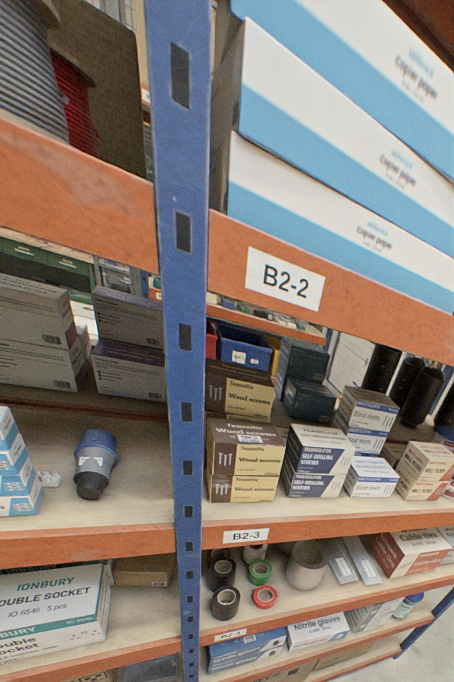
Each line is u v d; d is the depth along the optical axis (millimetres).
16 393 545
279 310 289
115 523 398
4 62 182
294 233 281
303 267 273
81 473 400
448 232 334
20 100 193
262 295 275
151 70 177
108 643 591
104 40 364
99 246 217
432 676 1649
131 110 404
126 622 630
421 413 1070
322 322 312
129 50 375
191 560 476
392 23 222
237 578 797
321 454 516
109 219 210
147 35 169
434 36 433
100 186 199
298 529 533
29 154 181
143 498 447
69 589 544
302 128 236
